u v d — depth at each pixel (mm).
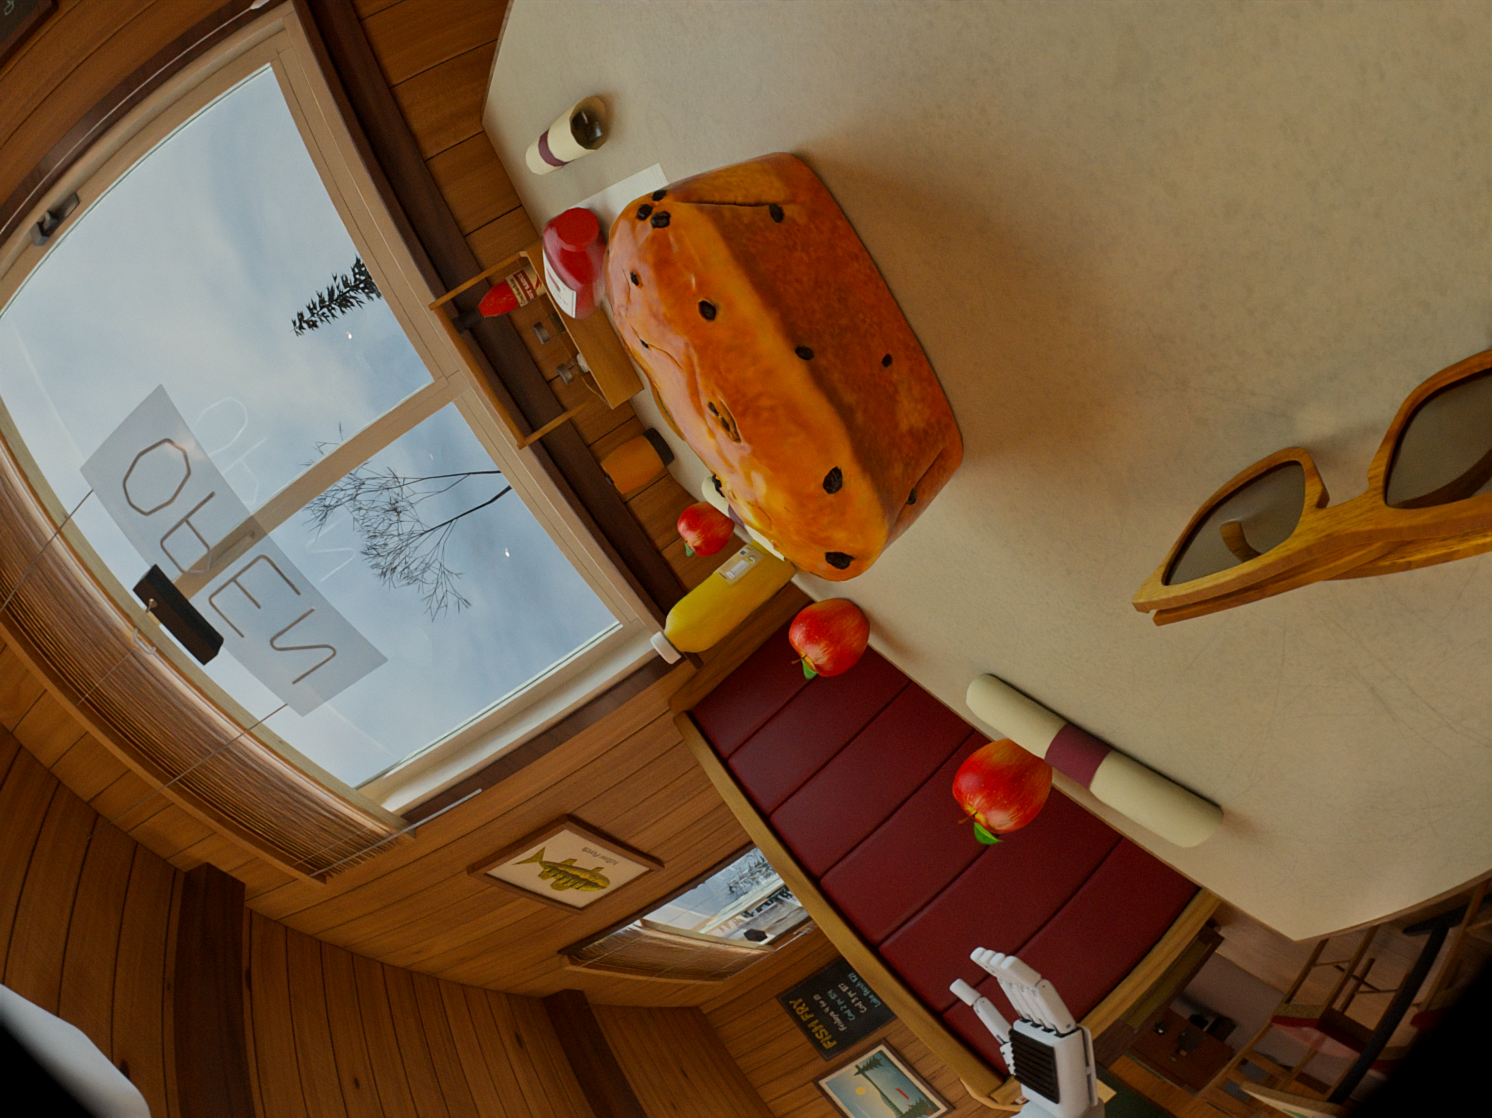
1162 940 325
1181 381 120
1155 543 154
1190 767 172
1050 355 162
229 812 624
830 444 178
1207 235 93
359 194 691
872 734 914
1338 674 85
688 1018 1948
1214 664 143
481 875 1027
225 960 414
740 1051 1775
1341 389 73
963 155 146
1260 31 53
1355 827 67
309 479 745
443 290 727
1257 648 120
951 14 116
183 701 570
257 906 709
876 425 197
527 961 1257
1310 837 92
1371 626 72
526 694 1083
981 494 239
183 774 531
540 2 310
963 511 260
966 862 624
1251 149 71
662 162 317
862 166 186
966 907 557
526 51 388
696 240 175
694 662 1137
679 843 1397
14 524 347
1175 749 180
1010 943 468
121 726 486
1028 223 141
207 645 543
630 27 247
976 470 233
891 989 485
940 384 223
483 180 754
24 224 323
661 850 1367
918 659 444
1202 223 92
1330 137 52
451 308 739
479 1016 1025
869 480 186
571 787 1127
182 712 576
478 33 676
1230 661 134
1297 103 55
